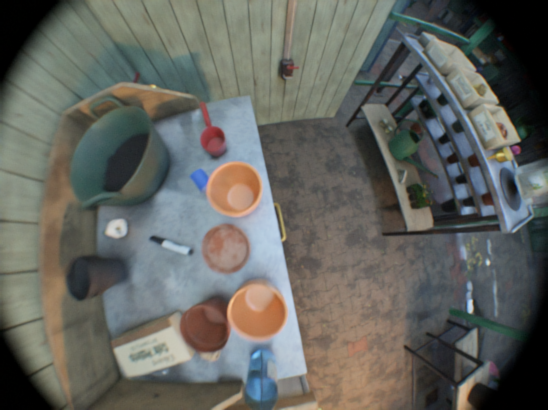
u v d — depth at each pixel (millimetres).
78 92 339
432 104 779
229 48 677
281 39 673
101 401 206
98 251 375
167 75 729
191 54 656
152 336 289
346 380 996
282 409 270
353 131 1442
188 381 312
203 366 324
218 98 1007
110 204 305
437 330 1058
